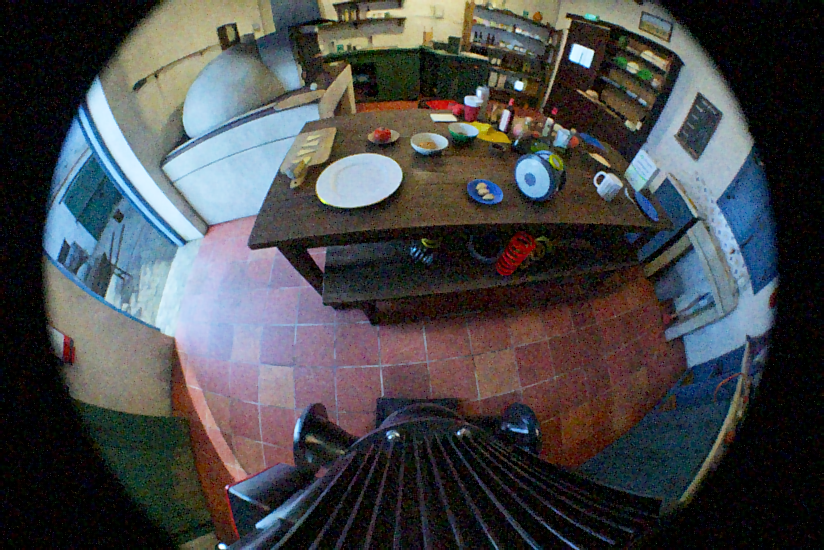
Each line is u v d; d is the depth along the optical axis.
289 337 1.111
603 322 1.147
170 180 0.962
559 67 2.010
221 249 1.408
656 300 1.203
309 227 0.540
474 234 0.705
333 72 1.284
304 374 1.015
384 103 2.734
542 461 0.166
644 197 0.693
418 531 0.080
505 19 1.669
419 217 0.557
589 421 0.829
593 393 0.918
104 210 1.723
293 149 0.721
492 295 1.261
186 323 1.078
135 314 1.020
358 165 0.654
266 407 0.896
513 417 0.707
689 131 0.554
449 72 1.720
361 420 0.914
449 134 0.792
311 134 0.779
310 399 0.950
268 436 0.809
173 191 1.034
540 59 2.064
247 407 0.876
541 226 0.581
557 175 0.510
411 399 0.946
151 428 0.373
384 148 0.725
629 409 0.801
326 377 1.017
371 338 1.132
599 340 1.087
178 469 0.377
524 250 0.659
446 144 0.669
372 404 0.960
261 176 1.257
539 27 1.648
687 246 0.806
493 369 1.048
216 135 0.873
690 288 0.942
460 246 0.888
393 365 1.064
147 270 1.282
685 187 0.783
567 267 0.847
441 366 1.063
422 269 0.833
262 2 0.923
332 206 0.551
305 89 1.028
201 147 0.880
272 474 0.207
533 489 0.106
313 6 0.558
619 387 0.903
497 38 2.029
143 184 0.745
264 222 0.552
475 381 1.020
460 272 0.829
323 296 0.772
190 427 0.701
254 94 0.880
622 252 0.904
